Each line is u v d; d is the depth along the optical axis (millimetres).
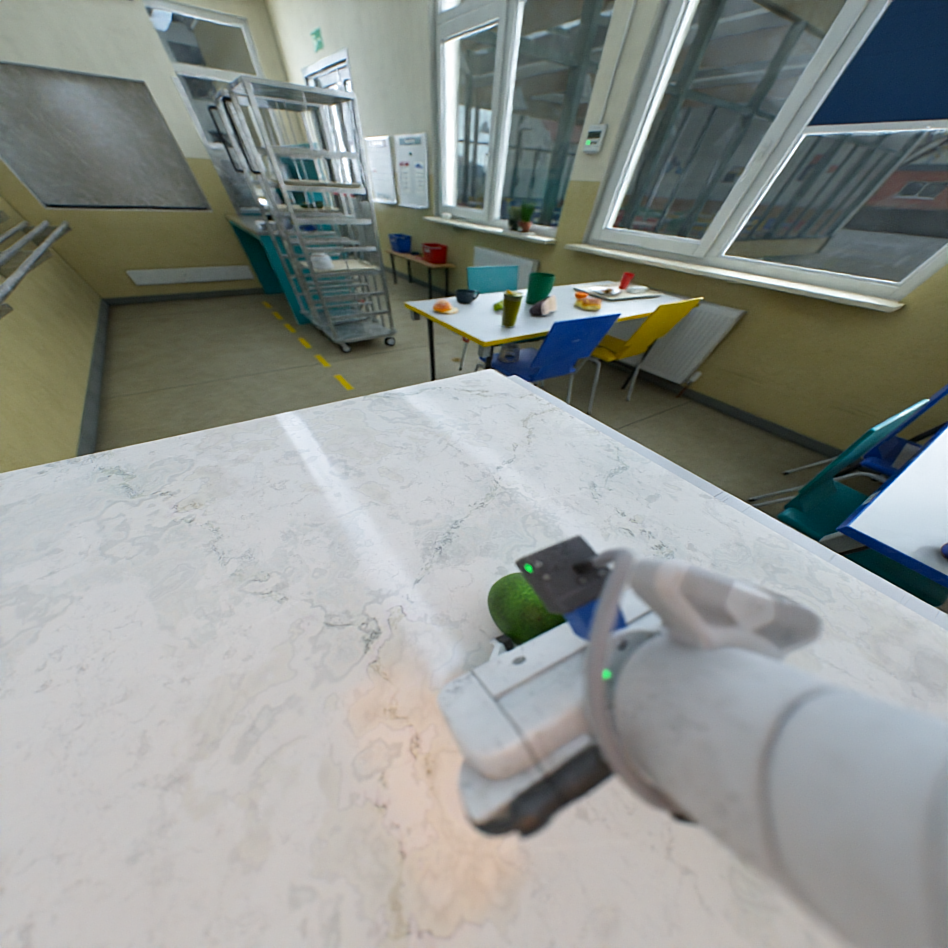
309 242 2137
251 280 3614
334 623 279
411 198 3602
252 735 221
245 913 168
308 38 3596
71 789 198
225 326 2947
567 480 429
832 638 290
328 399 2083
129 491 379
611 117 1847
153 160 2714
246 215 3237
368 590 302
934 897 54
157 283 3243
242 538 338
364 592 301
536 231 2660
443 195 3270
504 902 175
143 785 201
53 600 282
